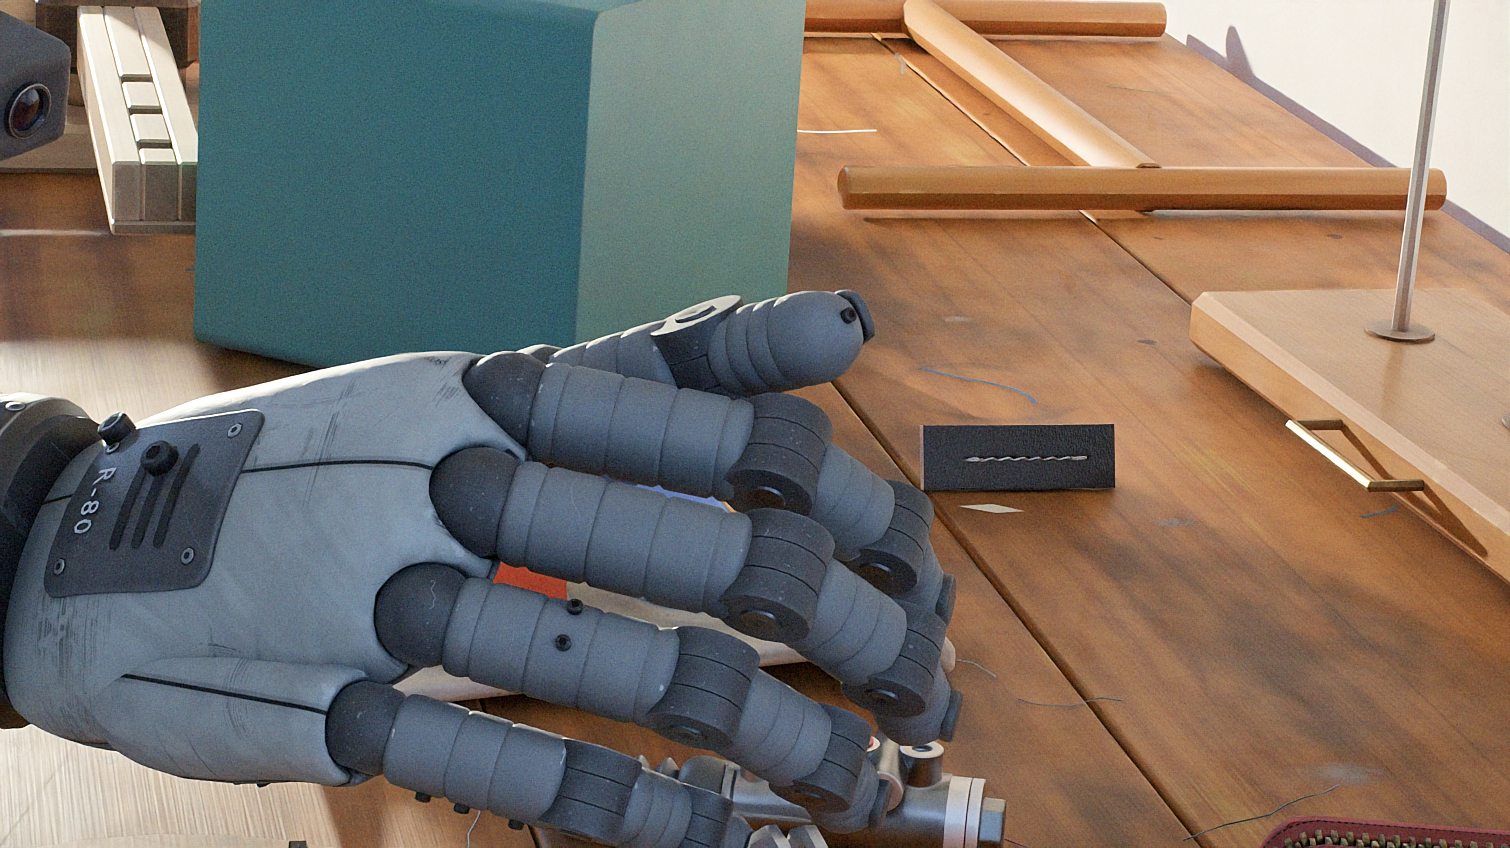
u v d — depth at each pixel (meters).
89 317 1.236
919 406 1.200
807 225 1.418
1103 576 1.053
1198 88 1.711
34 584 0.610
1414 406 1.155
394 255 1.157
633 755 0.905
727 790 0.844
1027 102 1.585
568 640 0.559
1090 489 1.129
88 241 1.328
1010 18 1.783
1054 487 1.123
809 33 1.776
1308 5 1.708
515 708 0.929
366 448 0.578
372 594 0.566
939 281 1.352
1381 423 1.137
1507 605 1.052
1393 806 0.905
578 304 1.131
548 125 1.119
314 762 0.566
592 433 0.579
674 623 0.953
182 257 1.315
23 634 0.610
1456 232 1.475
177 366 1.189
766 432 0.578
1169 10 1.896
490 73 1.124
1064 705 0.953
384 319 1.165
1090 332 1.299
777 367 0.586
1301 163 1.576
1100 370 1.254
